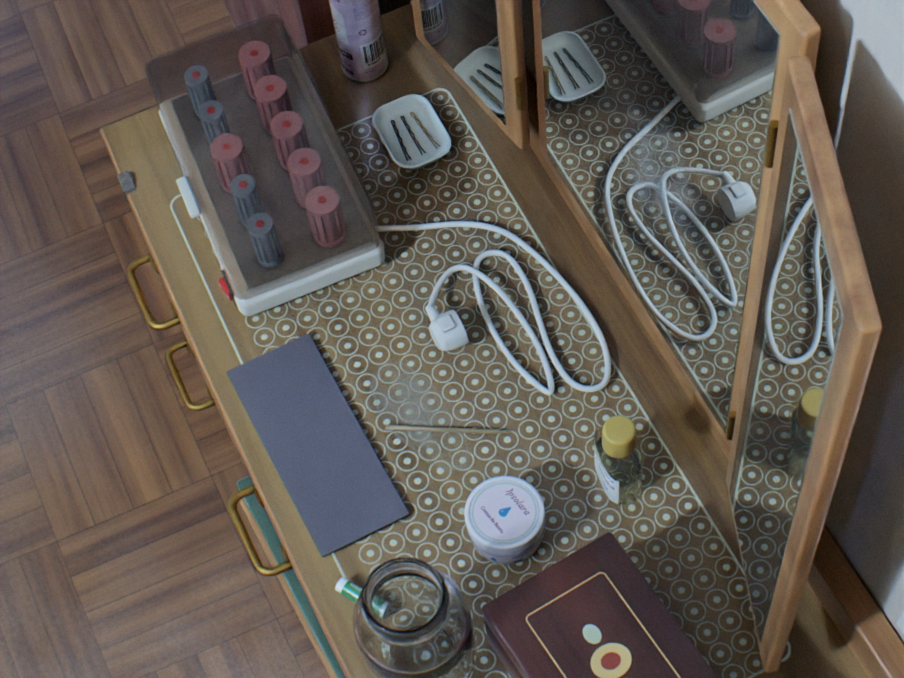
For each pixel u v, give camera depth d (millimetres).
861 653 1408
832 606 1433
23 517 2270
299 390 1598
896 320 1150
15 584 2204
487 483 1486
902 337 1151
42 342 2453
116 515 2276
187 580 2215
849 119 1098
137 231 2580
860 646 1403
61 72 2780
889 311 1155
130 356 2440
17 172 2651
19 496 2291
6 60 2797
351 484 1535
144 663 2136
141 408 2385
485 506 1472
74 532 2257
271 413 1582
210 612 2186
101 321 2477
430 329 1613
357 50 1796
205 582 2214
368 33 1780
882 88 1036
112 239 2571
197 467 2326
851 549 1423
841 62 1077
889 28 997
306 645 2158
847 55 1065
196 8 2867
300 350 1626
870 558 1386
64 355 2439
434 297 1648
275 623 2178
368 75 1831
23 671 2122
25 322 2474
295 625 2176
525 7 1710
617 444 1448
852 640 1417
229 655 2147
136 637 2160
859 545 1399
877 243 1131
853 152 1112
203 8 2866
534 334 1634
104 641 2155
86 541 2249
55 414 2376
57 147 2682
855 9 1029
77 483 2306
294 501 1524
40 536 2252
